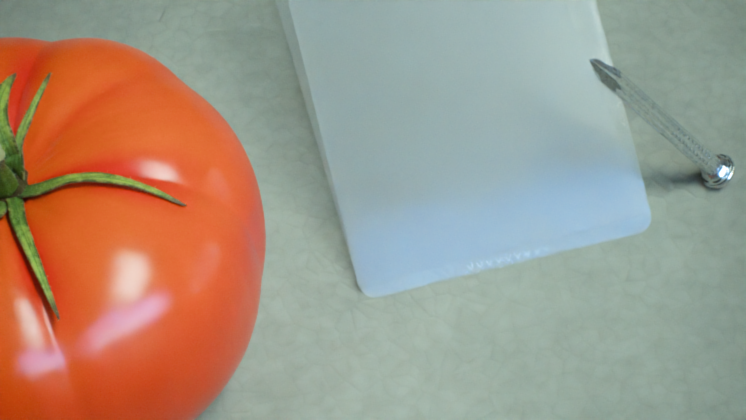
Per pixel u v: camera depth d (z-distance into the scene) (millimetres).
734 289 434
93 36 493
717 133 459
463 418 421
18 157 398
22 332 378
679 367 424
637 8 483
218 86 480
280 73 481
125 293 381
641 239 444
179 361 387
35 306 380
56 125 403
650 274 438
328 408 426
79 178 392
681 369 424
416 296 440
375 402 426
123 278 382
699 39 476
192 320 386
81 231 385
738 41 475
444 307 438
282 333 438
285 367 433
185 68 485
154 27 493
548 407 421
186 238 389
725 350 426
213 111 413
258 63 483
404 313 438
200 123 406
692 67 471
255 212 409
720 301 433
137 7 498
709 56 473
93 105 404
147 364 383
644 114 428
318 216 455
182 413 397
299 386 429
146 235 386
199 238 390
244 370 433
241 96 478
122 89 407
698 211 447
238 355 404
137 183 391
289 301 442
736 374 422
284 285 445
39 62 414
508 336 432
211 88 480
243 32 490
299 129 471
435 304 439
